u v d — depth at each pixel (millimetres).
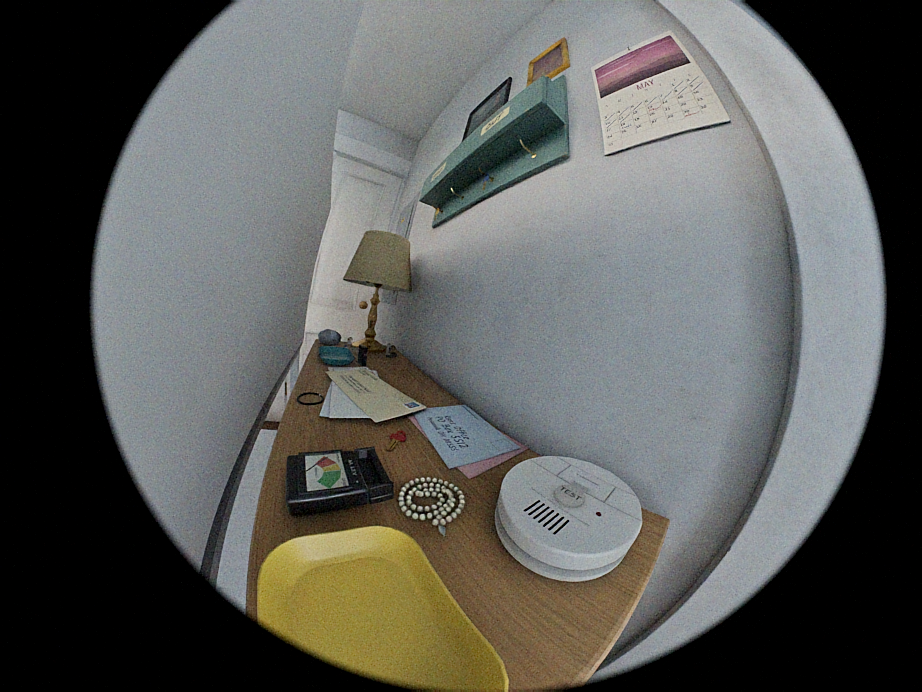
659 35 163
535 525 110
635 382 212
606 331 253
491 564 95
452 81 999
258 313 256
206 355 113
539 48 457
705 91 137
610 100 260
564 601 62
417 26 604
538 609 58
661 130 198
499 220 468
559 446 268
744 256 134
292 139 199
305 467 126
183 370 77
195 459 67
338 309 1339
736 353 133
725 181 145
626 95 236
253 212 173
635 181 238
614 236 260
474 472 209
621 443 205
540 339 333
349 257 1373
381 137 1409
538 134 370
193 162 55
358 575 64
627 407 212
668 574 94
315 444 185
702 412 147
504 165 466
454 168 528
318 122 263
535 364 332
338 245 1317
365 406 300
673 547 110
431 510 144
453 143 846
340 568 64
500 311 418
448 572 85
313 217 551
